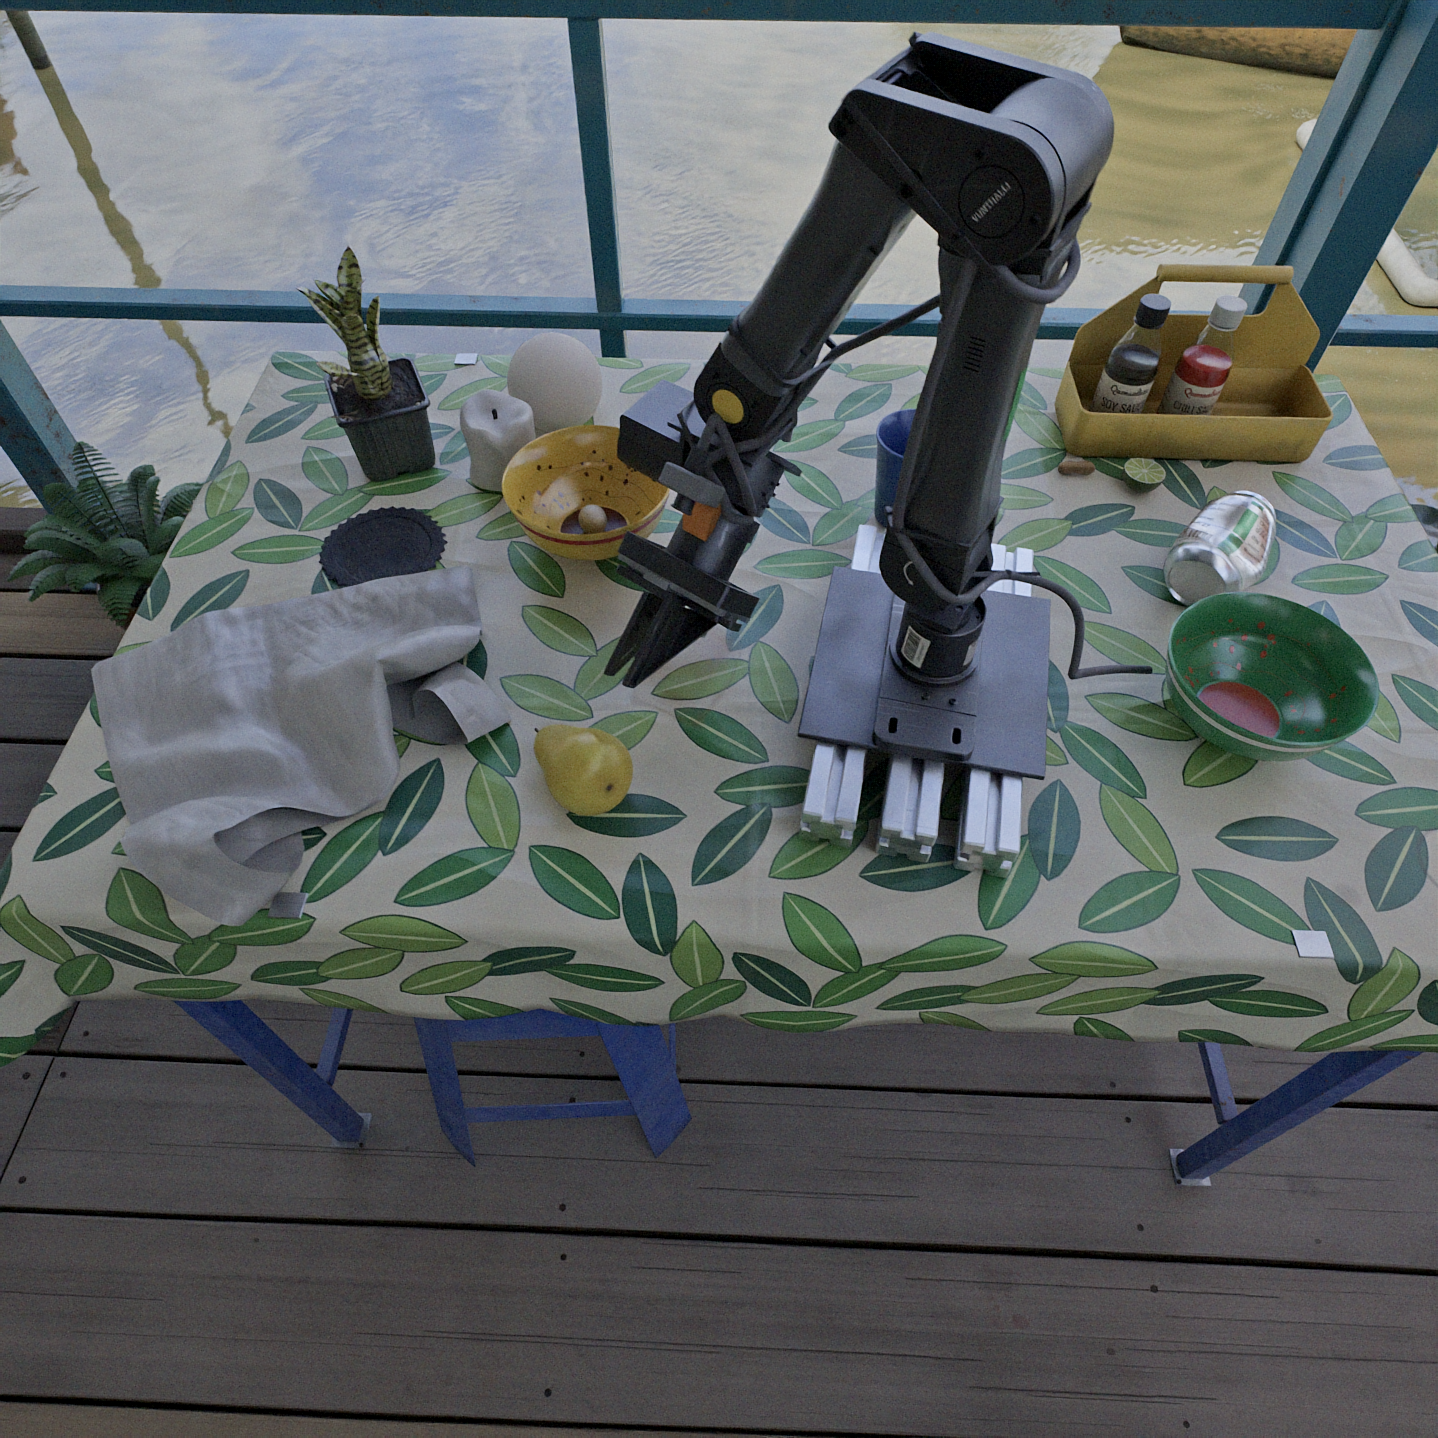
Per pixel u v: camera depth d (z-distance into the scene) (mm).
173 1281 1238
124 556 1666
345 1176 1310
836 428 1059
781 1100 1366
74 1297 1228
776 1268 1246
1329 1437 1141
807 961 724
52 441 1718
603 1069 1391
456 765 801
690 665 863
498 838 761
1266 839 759
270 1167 1316
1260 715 821
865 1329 1206
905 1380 1175
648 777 794
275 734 812
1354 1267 1250
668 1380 1176
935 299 626
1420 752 807
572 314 1562
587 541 868
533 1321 1212
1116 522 971
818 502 990
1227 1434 1143
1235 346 1017
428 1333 1205
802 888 735
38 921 731
